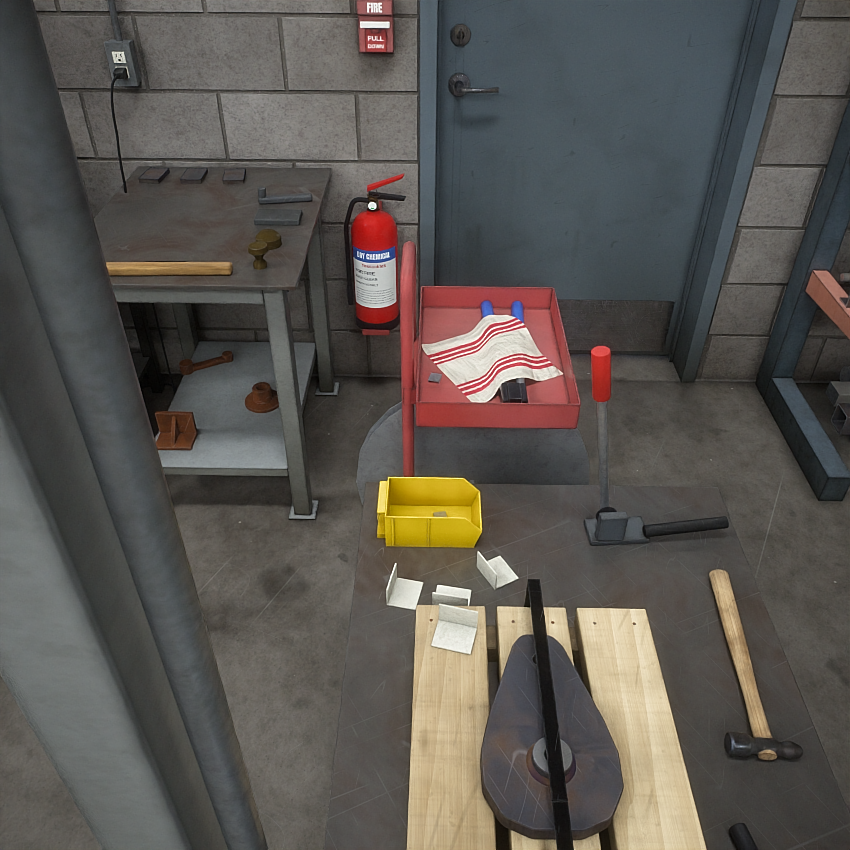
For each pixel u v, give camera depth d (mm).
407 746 1109
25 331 197
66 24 2162
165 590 247
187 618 259
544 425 1479
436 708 1074
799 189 2416
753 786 1066
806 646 1974
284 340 1939
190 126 2330
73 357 191
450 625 1179
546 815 936
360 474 1850
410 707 1157
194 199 2190
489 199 2620
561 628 1179
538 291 1801
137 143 2365
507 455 1804
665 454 2557
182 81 2250
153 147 2371
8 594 230
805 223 2489
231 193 2225
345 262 2601
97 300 185
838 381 2625
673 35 2295
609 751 1000
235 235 2008
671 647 1241
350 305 2704
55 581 226
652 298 2844
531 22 2281
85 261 178
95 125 2333
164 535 235
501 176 2570
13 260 191
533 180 2577
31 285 181
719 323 2721
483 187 2595
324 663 1930
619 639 1164
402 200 2349
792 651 1962
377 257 2401
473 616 1160
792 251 2546
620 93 2400
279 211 2089
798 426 2521
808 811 1040
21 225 169
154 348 2727
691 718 1145
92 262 181
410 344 1518
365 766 1086
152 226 2050
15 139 157
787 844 1006
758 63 2218
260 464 2227
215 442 2303
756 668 1212
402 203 2468
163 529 233
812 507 2366
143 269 1820
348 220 2393
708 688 1184
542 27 2289
